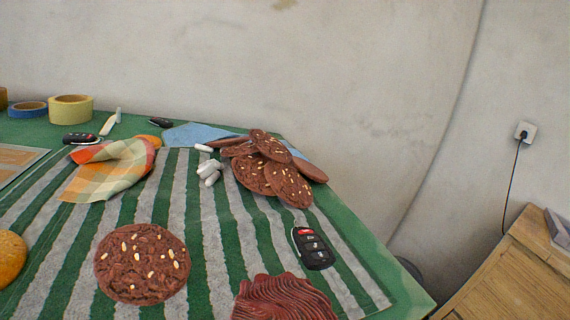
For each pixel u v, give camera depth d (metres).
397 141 0.902
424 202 1.133
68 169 0.204
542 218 0.383
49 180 0.172
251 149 0.343
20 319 0.060
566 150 0.471
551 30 0.484
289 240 0.239
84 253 0.126
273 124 0.654
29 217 0.121
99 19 0.346
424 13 0.663
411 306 0.177
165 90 0.495
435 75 0.828
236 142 0.393
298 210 0.292
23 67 0.295
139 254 0.143
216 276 0.165
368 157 0.870
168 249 0.162
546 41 0.512
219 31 0.482
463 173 0.927
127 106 0.469
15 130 0.220
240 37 0.508
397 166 0.981
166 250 0.160
